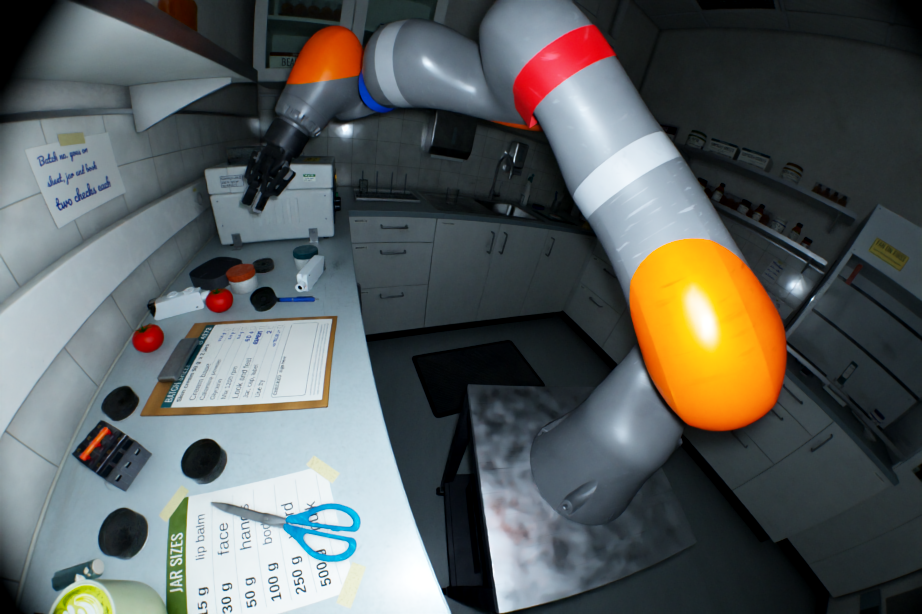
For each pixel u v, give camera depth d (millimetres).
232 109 658
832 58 542
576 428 402
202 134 493
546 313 2404
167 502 172
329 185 666
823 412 763
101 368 218
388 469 303
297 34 750
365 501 264
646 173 205
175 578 126
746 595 759
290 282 552
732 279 171
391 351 1674
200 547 159
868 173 627
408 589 204
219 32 411
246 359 354
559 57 174
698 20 1048
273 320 439
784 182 960
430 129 1374
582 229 1836
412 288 1511
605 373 2003
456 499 873
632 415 335
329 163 645
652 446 315
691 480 1332
